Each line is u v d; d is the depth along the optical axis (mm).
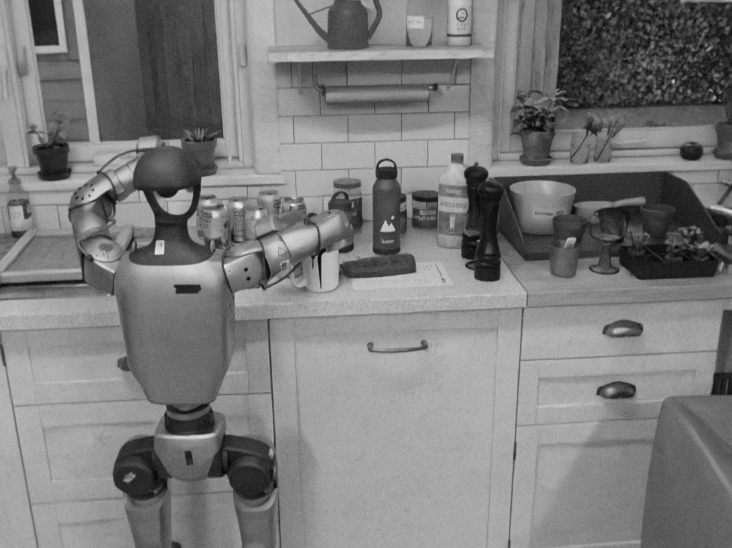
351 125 2366
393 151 2403
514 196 2304
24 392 1907
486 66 2336
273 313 1867
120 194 1668
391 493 2106
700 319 2007
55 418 1938
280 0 2241
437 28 2305
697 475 1601
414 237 2309
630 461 2140
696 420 1734
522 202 2282
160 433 1617
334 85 2323
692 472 1626
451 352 1984
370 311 1887
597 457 2126
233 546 2116
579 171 2465
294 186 2412
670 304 1985
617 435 2100
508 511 2149
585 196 2471
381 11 2169
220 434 1633
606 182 2463
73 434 1965
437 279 1994
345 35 2129
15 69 2316
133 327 1511
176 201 2394
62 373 1909
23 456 1964
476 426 2061
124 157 2403
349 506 2107
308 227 1566
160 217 1514
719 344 2737
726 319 2708
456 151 2421
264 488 1668
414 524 2145
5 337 1857
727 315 2703
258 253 1521
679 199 2392
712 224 2215
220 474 1649
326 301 1871
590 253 2127
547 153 2453
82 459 1990
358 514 2118
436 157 2421
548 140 2429
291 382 1962
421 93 2238
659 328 2005
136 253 1501
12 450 1955
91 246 1522
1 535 2041
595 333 1993
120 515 2044
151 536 1750
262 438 1712
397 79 2334
